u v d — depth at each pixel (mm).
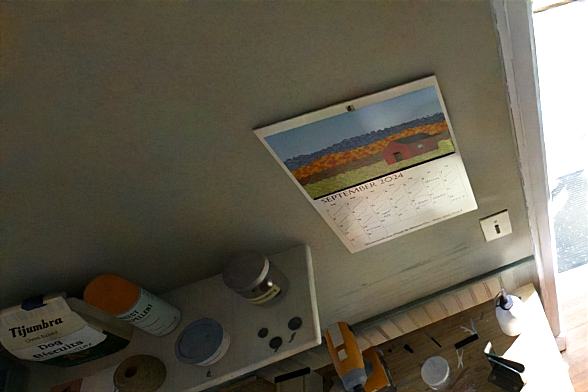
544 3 3579
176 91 711
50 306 847
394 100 862
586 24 3508
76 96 663
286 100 790
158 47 657
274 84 761
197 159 808
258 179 888
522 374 1331
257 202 928
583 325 2336
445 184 1084
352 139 890
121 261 907
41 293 891
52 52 614
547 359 1449
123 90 681
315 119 828
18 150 687
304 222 1017
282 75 755
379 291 1331
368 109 855
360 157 930
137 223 858
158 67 676
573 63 3296
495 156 1095
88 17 601
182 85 708
